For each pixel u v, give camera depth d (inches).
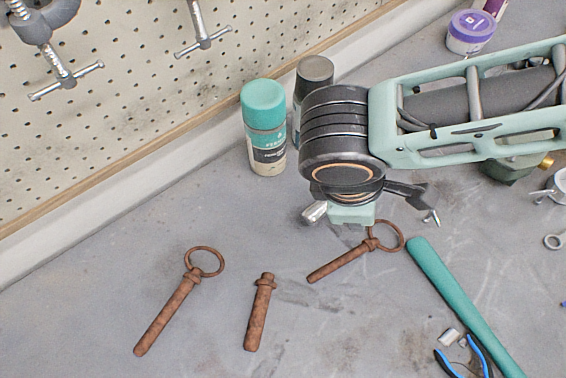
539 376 26.06
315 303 28.12
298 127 31.09
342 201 19.07
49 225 27.93
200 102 26.96
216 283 28.78
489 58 13.13
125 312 27.95
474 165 32.96
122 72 21.70
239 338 27.13
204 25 20.80
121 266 29.39
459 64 13.45
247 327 27.44
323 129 14.77
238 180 32.49
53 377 26.19
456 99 13.42
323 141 14.61
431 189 18.95
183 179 32.58
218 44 24.45
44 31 15.97
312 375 26.12
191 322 27.61
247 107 25.98
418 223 30.73
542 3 41.20
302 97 28.25
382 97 14.36
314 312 27.85
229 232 30.50
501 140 30.59
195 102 26.67
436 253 28.86
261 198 31.75
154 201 31.70
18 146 21.14
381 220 30.16
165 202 31.65
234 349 26.83
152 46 21.72
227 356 26.65
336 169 14.88
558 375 26.09
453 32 36.90
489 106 12.96
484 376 24.85
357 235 30.33
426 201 18.75
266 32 26.25
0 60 17.59
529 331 27.26
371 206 19.14
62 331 27.43
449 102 13.49
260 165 31.32
